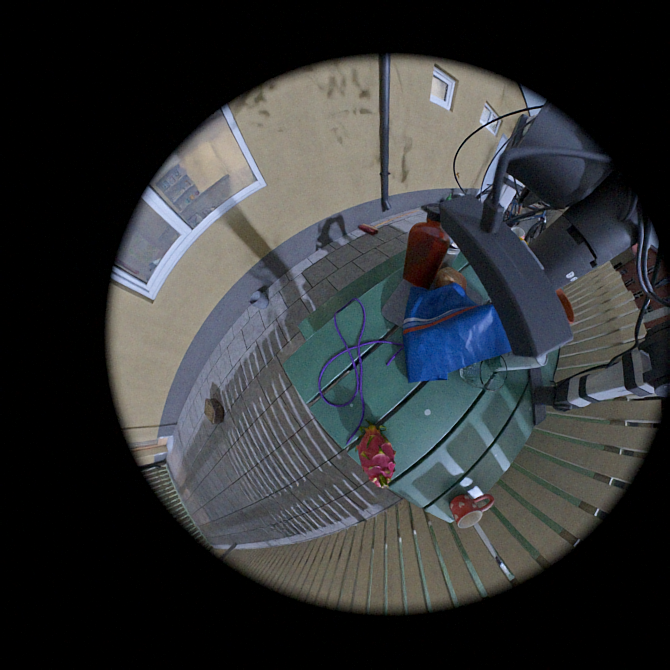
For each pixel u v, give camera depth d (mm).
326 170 668
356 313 338
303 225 1022
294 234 1029
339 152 561
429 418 262
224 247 553
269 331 1062
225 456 558
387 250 1395
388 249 1401
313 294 1192
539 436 358
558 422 312
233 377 887
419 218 1703
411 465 225
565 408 150
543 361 161
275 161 346
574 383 136
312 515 496
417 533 281
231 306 944
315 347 308
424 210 1835
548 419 378
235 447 636
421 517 384
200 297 573
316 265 1322
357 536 351
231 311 974
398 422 260
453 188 1796
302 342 1039
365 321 332
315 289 1211
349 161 692
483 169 1523
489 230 52
